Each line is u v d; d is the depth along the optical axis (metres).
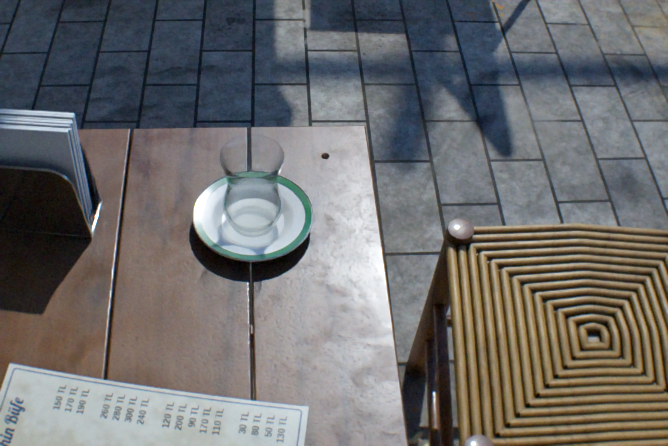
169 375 0.716
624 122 1.623
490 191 1.488
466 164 1.534
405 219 1.440
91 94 1.647
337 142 0.924
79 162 0.789
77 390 0.699
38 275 0.787
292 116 1.614
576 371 0.886
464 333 0.919
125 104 1.629
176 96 1.648
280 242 0.810
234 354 0.734
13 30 1.790
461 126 1.605
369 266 0.807
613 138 1.590
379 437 0.678
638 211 1.456
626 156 1.555
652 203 1.470
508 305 0.948
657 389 0.865
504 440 0.829
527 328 0.927
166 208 0.853
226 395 0.704
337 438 0.677
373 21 1.830
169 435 0.673
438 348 1.050
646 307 0.944
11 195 0.789
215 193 0.851
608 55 1.773
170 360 0.727
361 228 0.840
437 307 1.095
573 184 1.502
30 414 0.679
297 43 1.771
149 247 0.817
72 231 0.815
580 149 1.567
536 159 1.546
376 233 0.836
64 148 0.760
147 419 0.683
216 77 1.689
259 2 1.871
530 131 1.599
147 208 0.852
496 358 0.896
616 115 1.637
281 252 0.798
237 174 0.868
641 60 1.765
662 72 1.739
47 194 0.784
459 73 1.715
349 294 0.783
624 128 1.610
